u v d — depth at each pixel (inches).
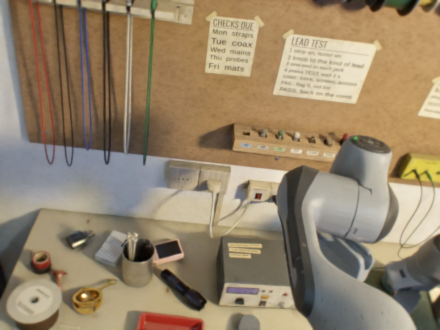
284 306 45.30
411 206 52.06
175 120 43.30
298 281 21.68
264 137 42.56
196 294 43.81
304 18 36.89
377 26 37.36
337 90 41.22
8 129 44.72
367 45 38.39
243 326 42.38
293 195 25.60
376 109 42.63
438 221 53.73
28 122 43.35
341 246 31.91
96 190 50.14
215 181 47.63
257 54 38.92
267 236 53.53
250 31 37.53
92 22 37.00
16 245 56.10
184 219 53.25
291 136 43.14
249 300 44.35
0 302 41.72
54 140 43.15
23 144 45.94
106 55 38.90
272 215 52.89
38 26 37.19
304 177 26.12
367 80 40.62
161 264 47.93
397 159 46.60
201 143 45.11
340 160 28.70
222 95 41.54
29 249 46.90
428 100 41.96
